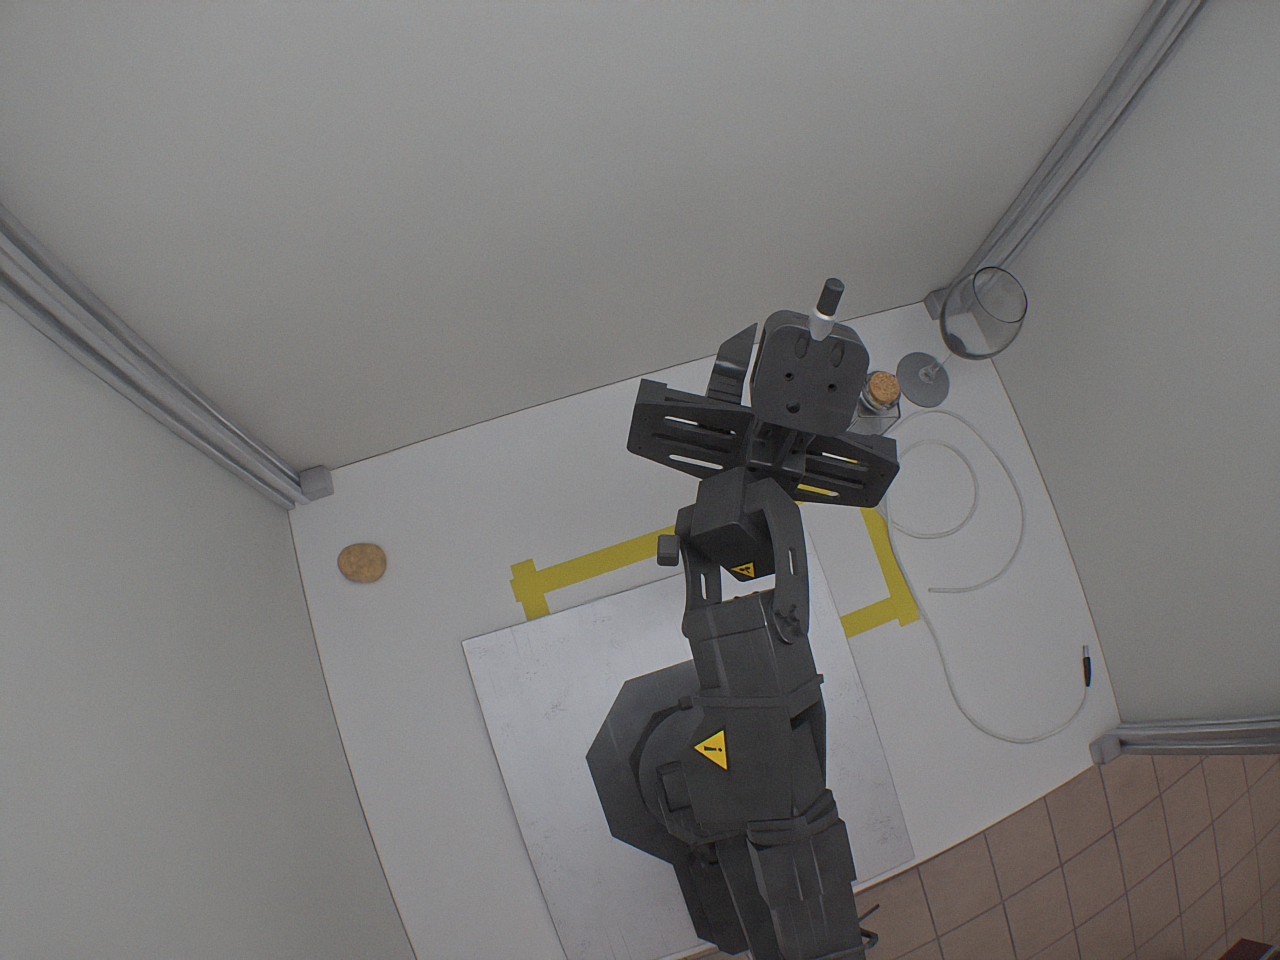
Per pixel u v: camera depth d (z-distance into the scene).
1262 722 0.471
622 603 0.751
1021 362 0.790
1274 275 0.394
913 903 1.442
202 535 0.542
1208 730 0.542
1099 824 1.482
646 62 0.383
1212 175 0.422
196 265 0.409
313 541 0.771
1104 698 0.738
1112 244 0.577
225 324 0.480
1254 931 1.350
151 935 0.285
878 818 0.694
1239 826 1.456
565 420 0.814
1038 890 1.440
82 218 0.324
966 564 0.780
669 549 0.366
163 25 0.242
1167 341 0.545
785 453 0.352
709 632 0.347
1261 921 1.357
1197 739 0.561
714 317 0.746
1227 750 0.513
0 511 0.285
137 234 0.358
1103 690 0.741
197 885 0.354
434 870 0.682
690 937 0.659
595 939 0.657
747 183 0.534
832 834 0.326
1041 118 0.524
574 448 0.805
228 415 0.595
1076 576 0.778
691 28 0.365
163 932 0.297
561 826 0.689
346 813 0.649
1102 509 0.708
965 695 0.741
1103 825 1.481
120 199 0.327
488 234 0.500
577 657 0.735
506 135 0.410
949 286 0.846
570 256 0.562
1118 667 0.725
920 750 0.725
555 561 0.772
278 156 0.356
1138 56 0.425
